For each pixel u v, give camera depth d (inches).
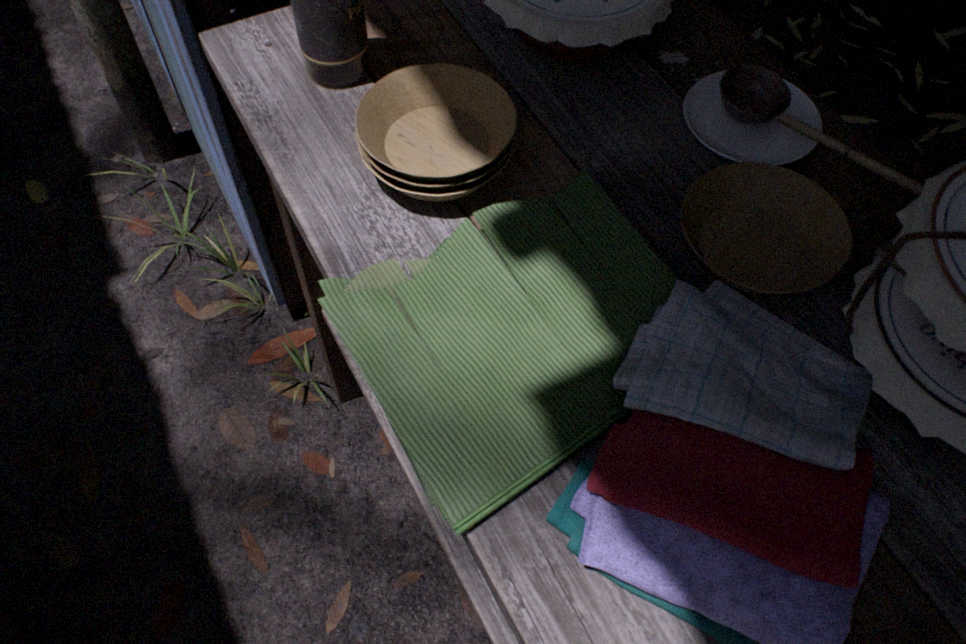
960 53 78.07
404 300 24.72
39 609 48.23
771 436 21.36
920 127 72.30
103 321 59.54
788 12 81.15
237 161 45.65
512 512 21.94
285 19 33.43
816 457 21.08
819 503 20.40
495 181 28.60
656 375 22.72
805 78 75.69
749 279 26.20
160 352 58.07
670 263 26.72
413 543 50.80
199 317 59.77
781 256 26.74
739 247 26.92
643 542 20.12
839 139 30.06
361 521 51.52
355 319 24.21
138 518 51.39
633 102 30.98
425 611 48.53
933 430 21.05
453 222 27.56
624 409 23.22
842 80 75.62
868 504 20.82
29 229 64.20
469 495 21.73
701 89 30.75
